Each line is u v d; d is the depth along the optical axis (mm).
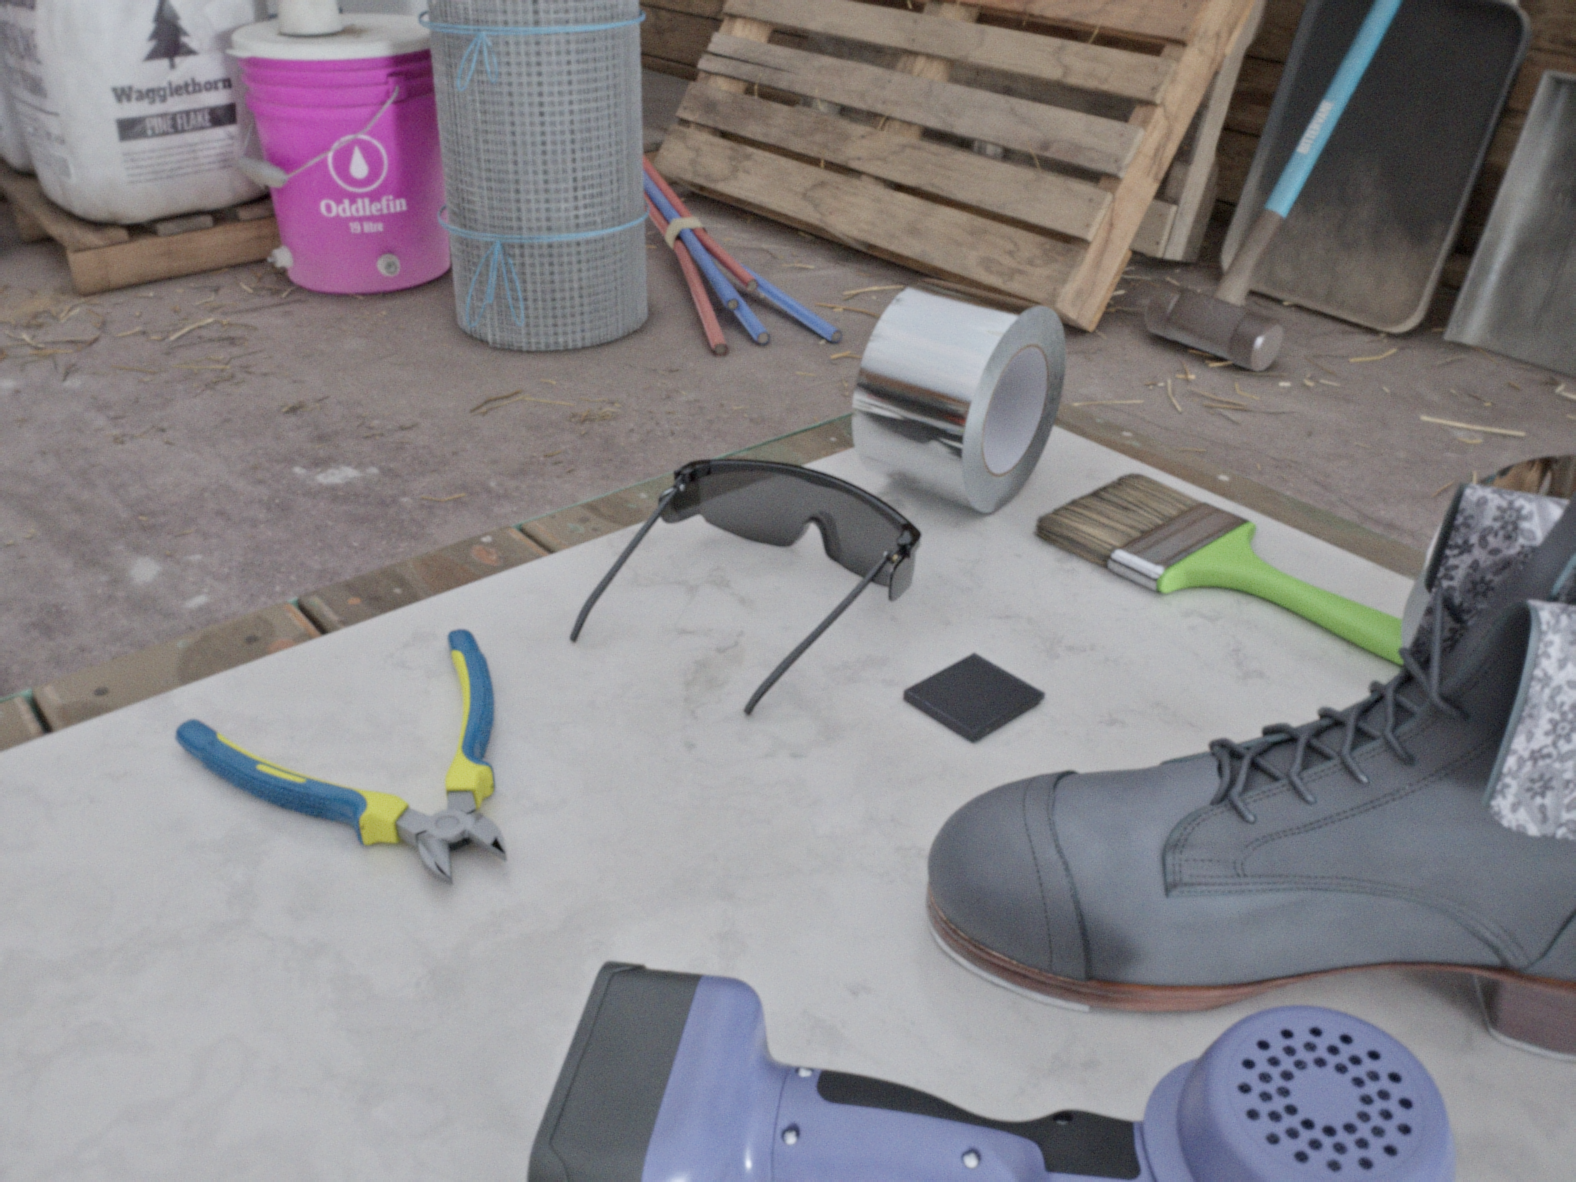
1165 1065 462
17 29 1978
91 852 539
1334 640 700
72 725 614
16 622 1264
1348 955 464
